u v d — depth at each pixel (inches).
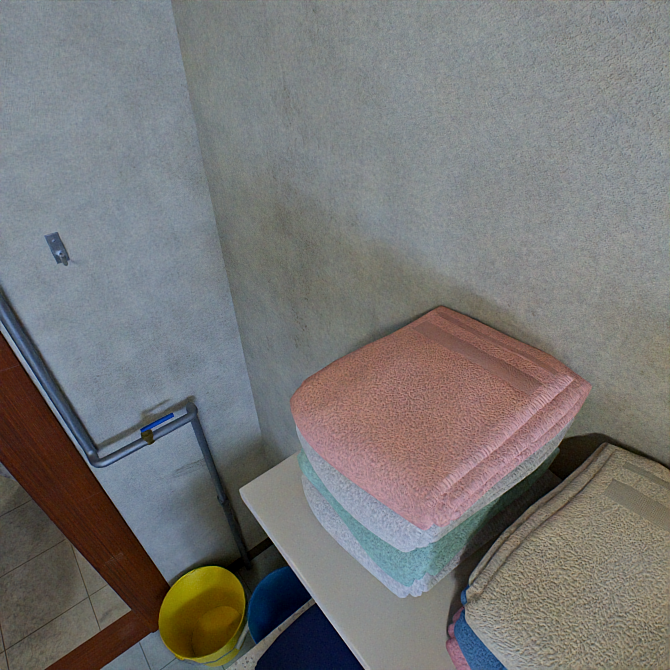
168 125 30.49
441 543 13.25
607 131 11.43
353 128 19.00
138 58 27.37
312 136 21.49
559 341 15.35
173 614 55.99
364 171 19.62
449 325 16.11
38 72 24.56
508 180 14.32
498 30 12.51
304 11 18.29
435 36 14.14
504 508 15.63
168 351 39.69
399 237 19.64
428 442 11.99
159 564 53.89
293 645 30.76
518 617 10.00
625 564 10.68
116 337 35.78
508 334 17.04
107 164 29.24
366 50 16.62
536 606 10.13
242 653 58.05
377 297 22.89
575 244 13.44
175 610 56.48
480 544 14.98
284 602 61.14
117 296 34.17
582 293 13.93
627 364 13.70
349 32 16.88
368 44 16.42
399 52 15.50
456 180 15.94
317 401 13.29
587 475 13.09
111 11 25.30
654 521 11.43
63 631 60.31
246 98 24.75
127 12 25.82
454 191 16.22
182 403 43.72
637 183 11.39
